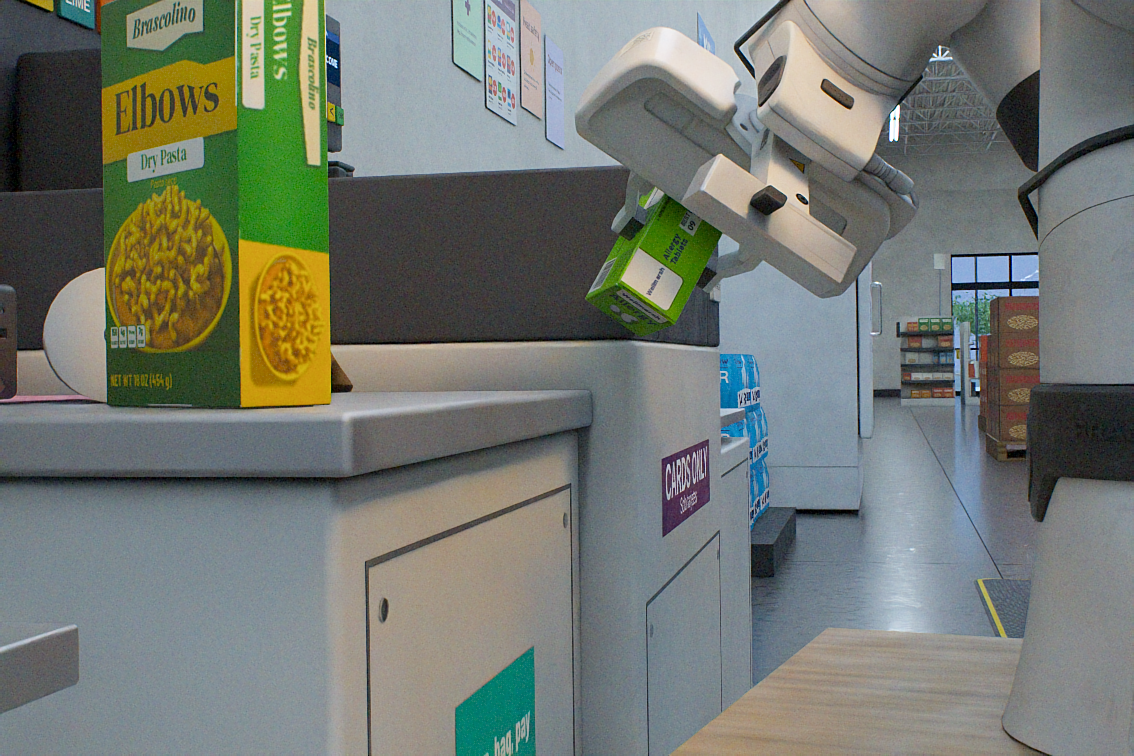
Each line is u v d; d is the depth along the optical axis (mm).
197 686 566
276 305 605
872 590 4420
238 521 562
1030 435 578
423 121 2838
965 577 4660
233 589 562
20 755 583
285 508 557
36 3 1256
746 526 1955
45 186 1201
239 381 593
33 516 581
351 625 567
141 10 646
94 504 575
